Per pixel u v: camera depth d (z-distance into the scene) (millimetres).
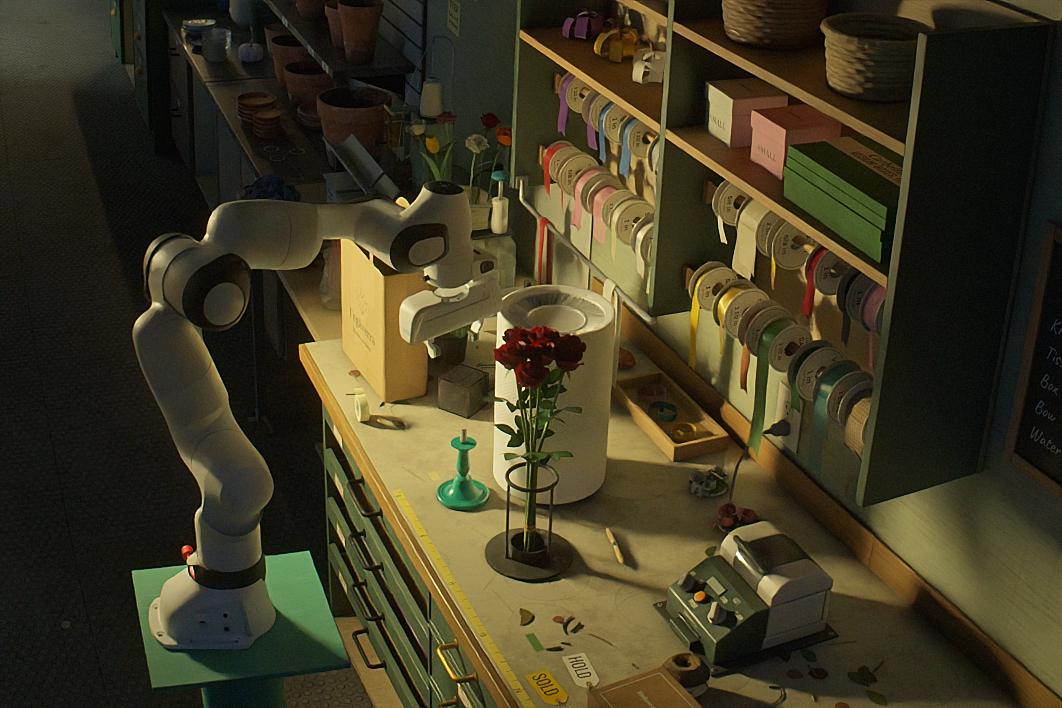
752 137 2392
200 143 6149
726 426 2859
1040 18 1975
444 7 4351
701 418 2881
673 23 2494
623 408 2943
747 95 2460
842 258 2051
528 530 2388
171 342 2036
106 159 6596
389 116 4892
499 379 2558
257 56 5773
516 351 2272
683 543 2469
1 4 9238
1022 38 1926
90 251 5570
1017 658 2038
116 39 7922
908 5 2244
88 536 3693
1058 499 1962
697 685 2019
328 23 5020
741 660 2137
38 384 4489
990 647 2087
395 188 3837
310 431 4389
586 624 2223
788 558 2297
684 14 2503
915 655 2154
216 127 5568
